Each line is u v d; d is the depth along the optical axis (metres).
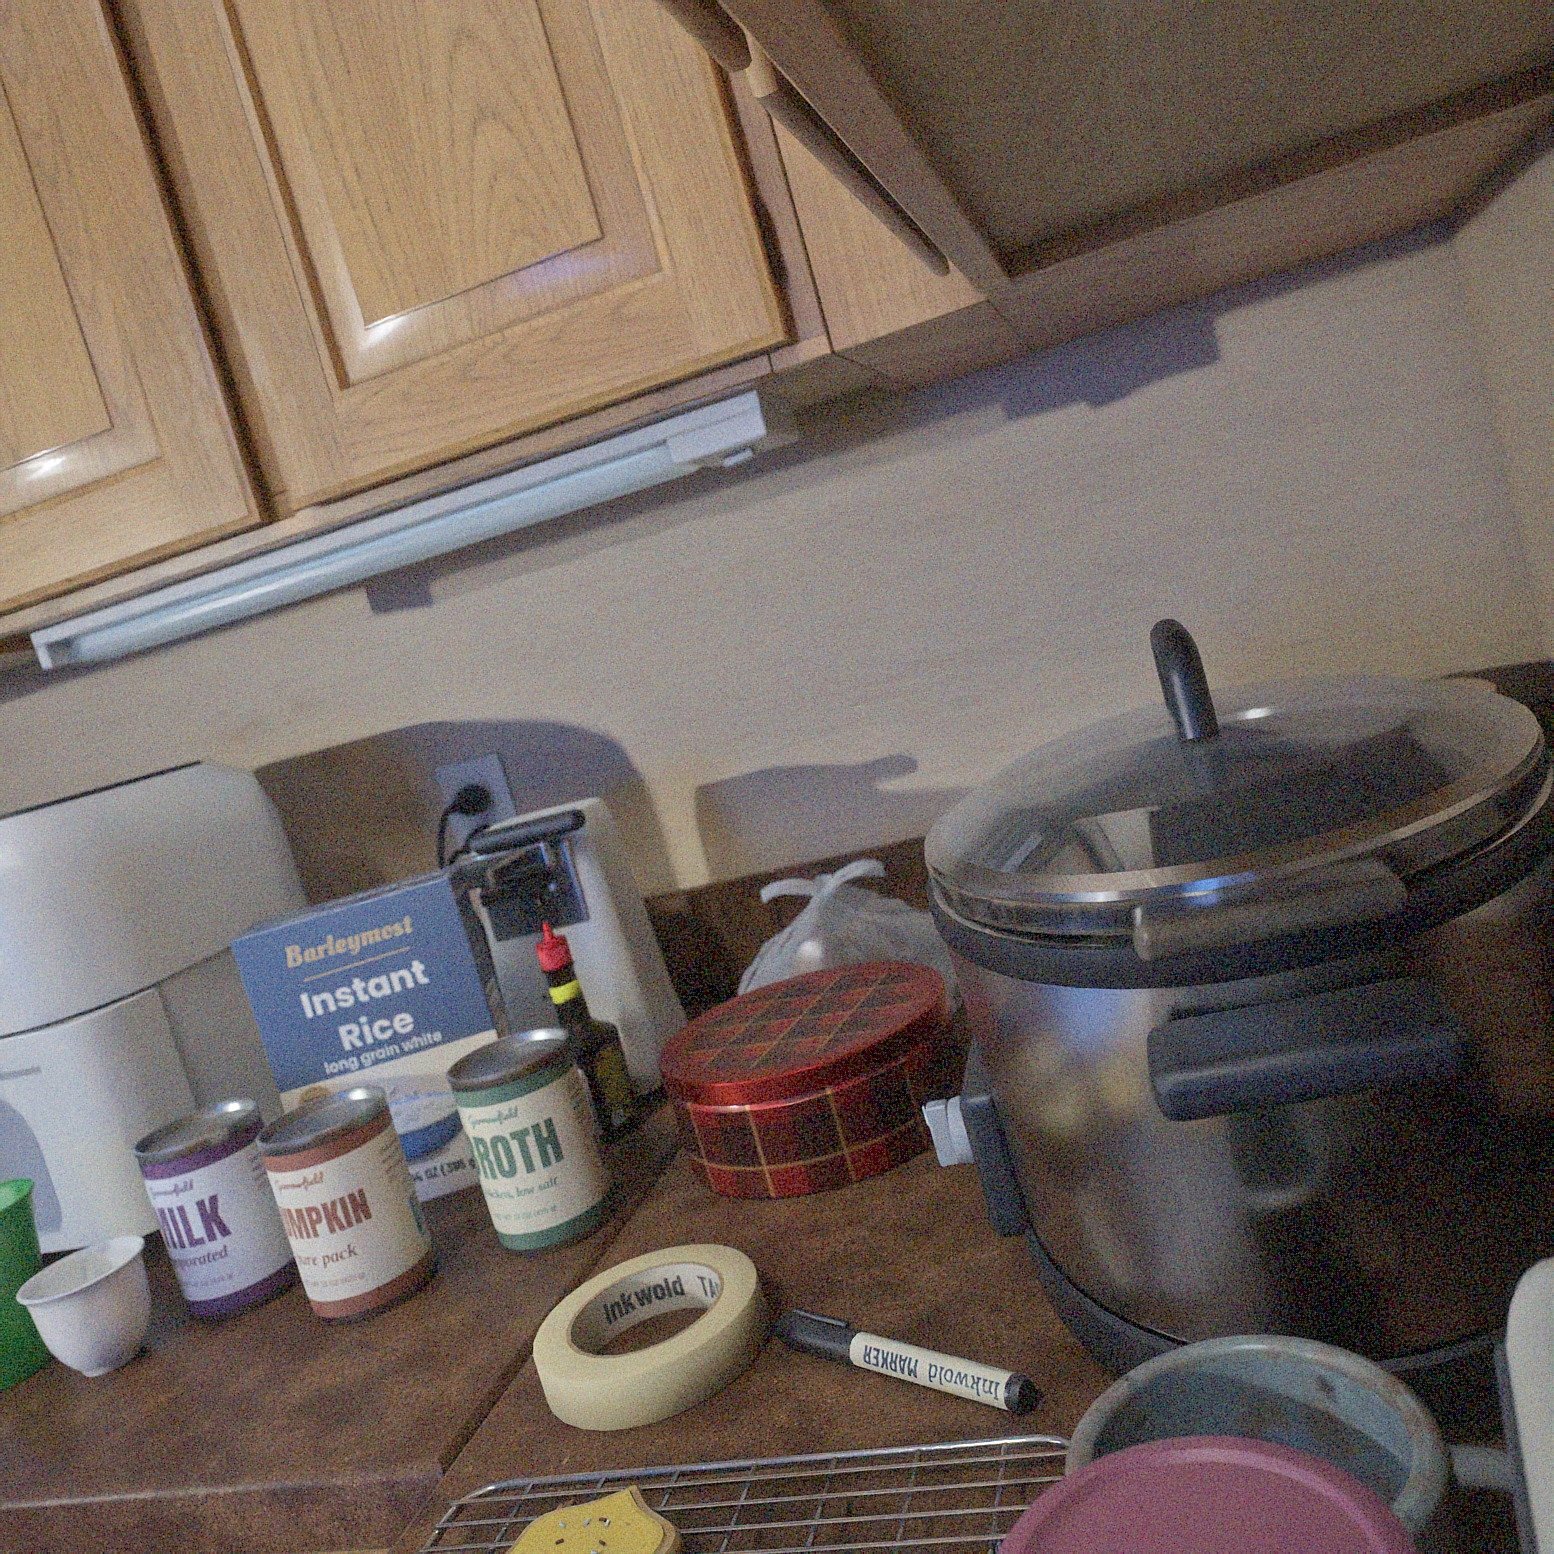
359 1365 0.700
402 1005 0.891
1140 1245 0.471
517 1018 1.015
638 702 1.190
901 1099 0.757
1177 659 0.534
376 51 0.813
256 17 0.837
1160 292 0.919
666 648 1.175
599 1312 0.651
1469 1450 0.348
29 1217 0.812
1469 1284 0.430
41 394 0.918
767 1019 0.847
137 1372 0.765
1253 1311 0.446
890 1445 0.516
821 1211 0.727
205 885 1.018
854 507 1.110
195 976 0.991
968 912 0.506
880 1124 0.750
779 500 1.126
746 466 1.129
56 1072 0.902
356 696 1.267
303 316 0.854
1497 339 0.912
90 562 0.928
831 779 1.154
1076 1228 0.504
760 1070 0.756
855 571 1.119
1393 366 0.986
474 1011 0.896
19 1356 0.795
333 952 0.885
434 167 0.815
